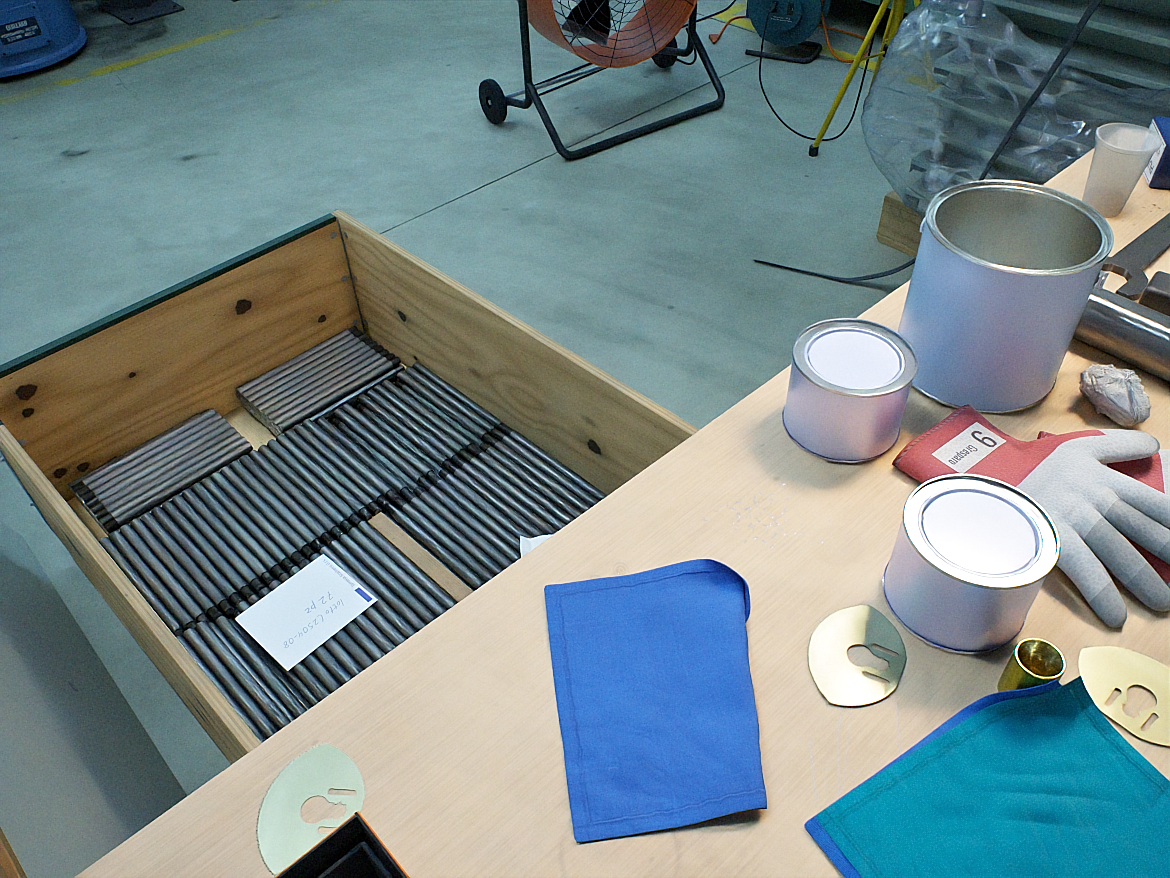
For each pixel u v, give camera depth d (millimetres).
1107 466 810
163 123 3403
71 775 1270
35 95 3617
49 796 1173
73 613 1840
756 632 720
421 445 1831
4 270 2735
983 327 825
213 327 1884
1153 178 1159
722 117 3290
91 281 2679
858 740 654
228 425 1890
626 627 724
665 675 693
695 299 2520
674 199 2899
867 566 762
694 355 2350
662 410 1497
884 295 2505
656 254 2682
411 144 3221
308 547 1633
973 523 688
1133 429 865
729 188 2936
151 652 1499
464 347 1856
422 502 1698
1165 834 596
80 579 1900
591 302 2526
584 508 1675
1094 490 748
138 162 3192
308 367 2017
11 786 1116
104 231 2874
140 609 1249
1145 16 1982
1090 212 847
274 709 1385
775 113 3286
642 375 2301
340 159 3159
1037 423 875
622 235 2761
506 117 3346
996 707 654
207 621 1527
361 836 572
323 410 1937
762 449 862
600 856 602
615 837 611
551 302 2532
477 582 1563
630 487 833
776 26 3555
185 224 2888
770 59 3633
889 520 796
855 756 645
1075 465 772
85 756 1356
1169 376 889
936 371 882
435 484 1739
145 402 1856
